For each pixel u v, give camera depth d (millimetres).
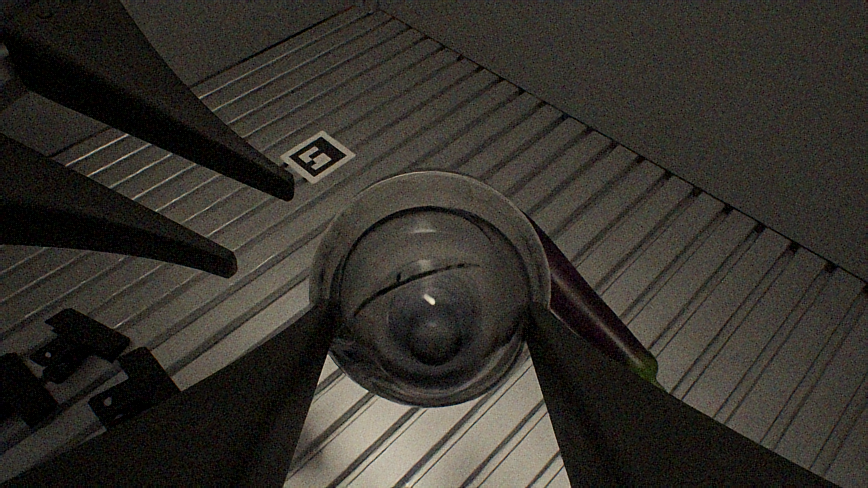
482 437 446
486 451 439
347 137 669
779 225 560
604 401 98
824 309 510
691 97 551
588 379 107
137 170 643
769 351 498
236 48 756
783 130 503
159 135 188
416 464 435
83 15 190
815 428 444
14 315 526
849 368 474
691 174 602
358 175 642
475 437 446
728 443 85
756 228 789
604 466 86
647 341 494
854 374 471
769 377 471
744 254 550
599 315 465
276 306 526
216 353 497
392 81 735
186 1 673
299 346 122
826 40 438
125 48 188
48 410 466
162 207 607
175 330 521
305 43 795
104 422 460
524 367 495
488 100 706
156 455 80
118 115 189
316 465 435
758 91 499
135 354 486
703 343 492
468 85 726
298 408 116
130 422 90
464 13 717
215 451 82
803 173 512
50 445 450
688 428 89
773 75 482
